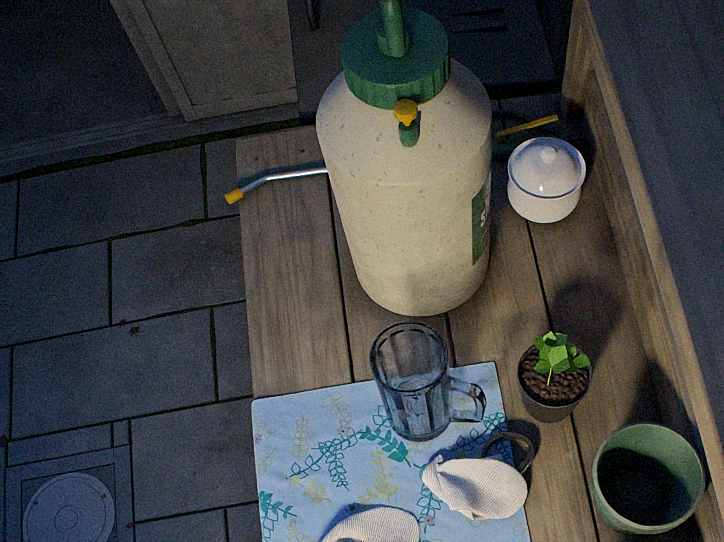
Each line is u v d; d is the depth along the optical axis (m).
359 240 0.768
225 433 1.773
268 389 0.873
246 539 1.706
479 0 1.049
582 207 0.931
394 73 0.583
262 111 2.013
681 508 0.755
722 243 0.378
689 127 0.397
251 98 1.966
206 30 1.733
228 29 1.742
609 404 0.863
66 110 2.034
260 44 1.803
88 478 1.750
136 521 1.726
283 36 1.796
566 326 0.888
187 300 1.867
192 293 1.871
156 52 1.763
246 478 1.744
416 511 0.831
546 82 1.020
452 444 0.850
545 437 0.853
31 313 1.867
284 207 0.937
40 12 2.138
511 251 0.915
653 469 0.818
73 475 1.752
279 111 2.013
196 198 1.945
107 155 1.992
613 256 0.912
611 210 0.902
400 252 0.756
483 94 0.665
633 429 0.748
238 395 1.798
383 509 0.829
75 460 1.762
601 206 0.931
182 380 1.808
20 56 2.094
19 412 1.797
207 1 1.657
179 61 1.804
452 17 1.035
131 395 1.801
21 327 1.857
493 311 0.894
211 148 1.985
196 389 1.802
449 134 0.636
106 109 2.031
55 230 1.931
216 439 1.770
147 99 2.036
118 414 1.790
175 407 1.793
